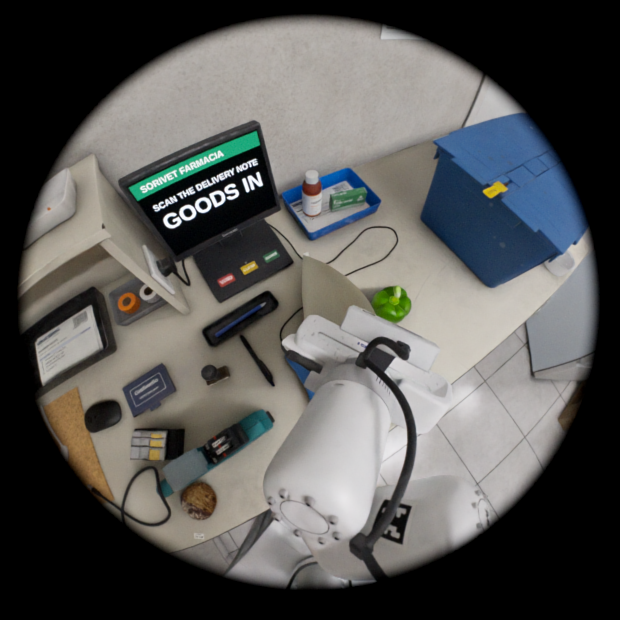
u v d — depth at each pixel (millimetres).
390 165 830
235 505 452
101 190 367
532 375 1388
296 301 629
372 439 175
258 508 451
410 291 636
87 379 550
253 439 429
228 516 443
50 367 554
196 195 491
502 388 1369
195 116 462
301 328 308
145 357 574
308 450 154
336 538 134
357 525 134
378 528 136
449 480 152
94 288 609
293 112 565
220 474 476
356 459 154
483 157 483
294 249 687
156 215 473
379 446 178
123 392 540
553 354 1239
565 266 617
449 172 541
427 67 615
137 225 529
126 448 491
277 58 442
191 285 651
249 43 391
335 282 462
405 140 851
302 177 758
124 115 385
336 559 152
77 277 577
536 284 642
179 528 429
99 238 322
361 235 709
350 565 146
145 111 402
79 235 313
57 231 319
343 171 766
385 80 602
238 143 465
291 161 687
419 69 612
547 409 1302
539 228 406
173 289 529
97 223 320
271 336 593
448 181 558
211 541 1018
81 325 601
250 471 479
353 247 693
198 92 426
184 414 523
